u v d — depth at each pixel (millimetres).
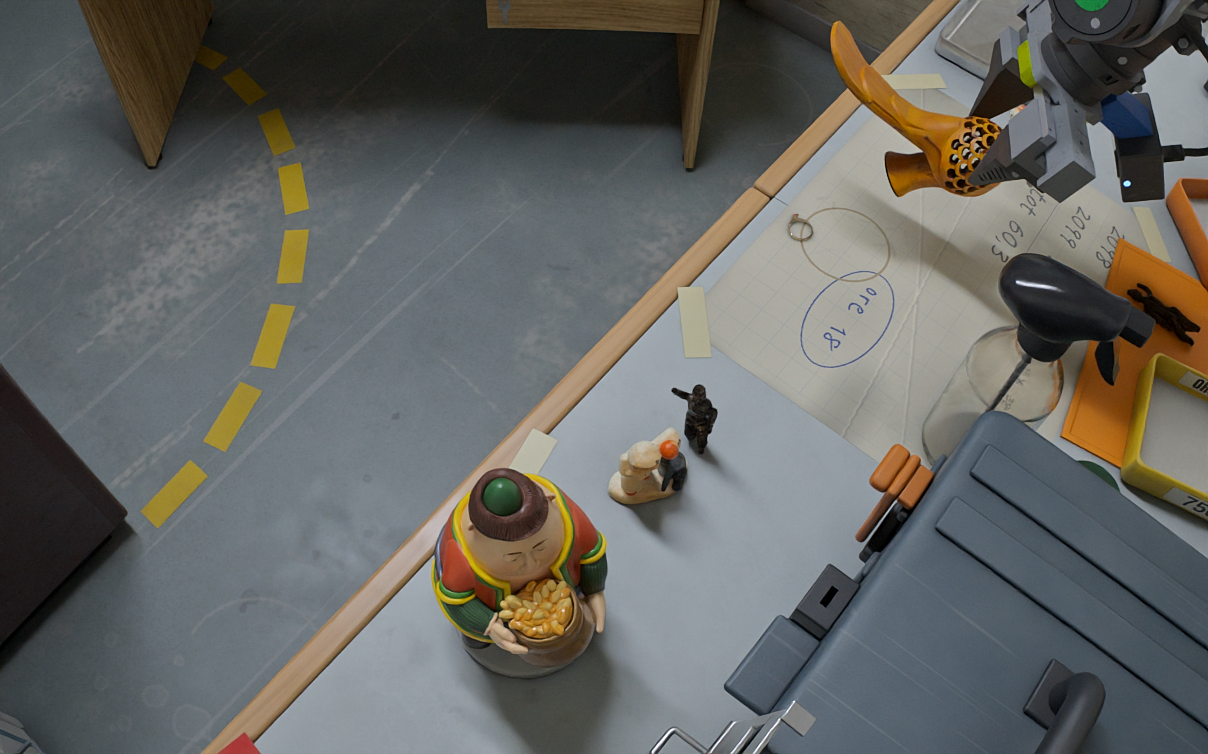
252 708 579
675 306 735
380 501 1613
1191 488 637
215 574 1537
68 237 1863
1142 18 485
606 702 592
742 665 471
